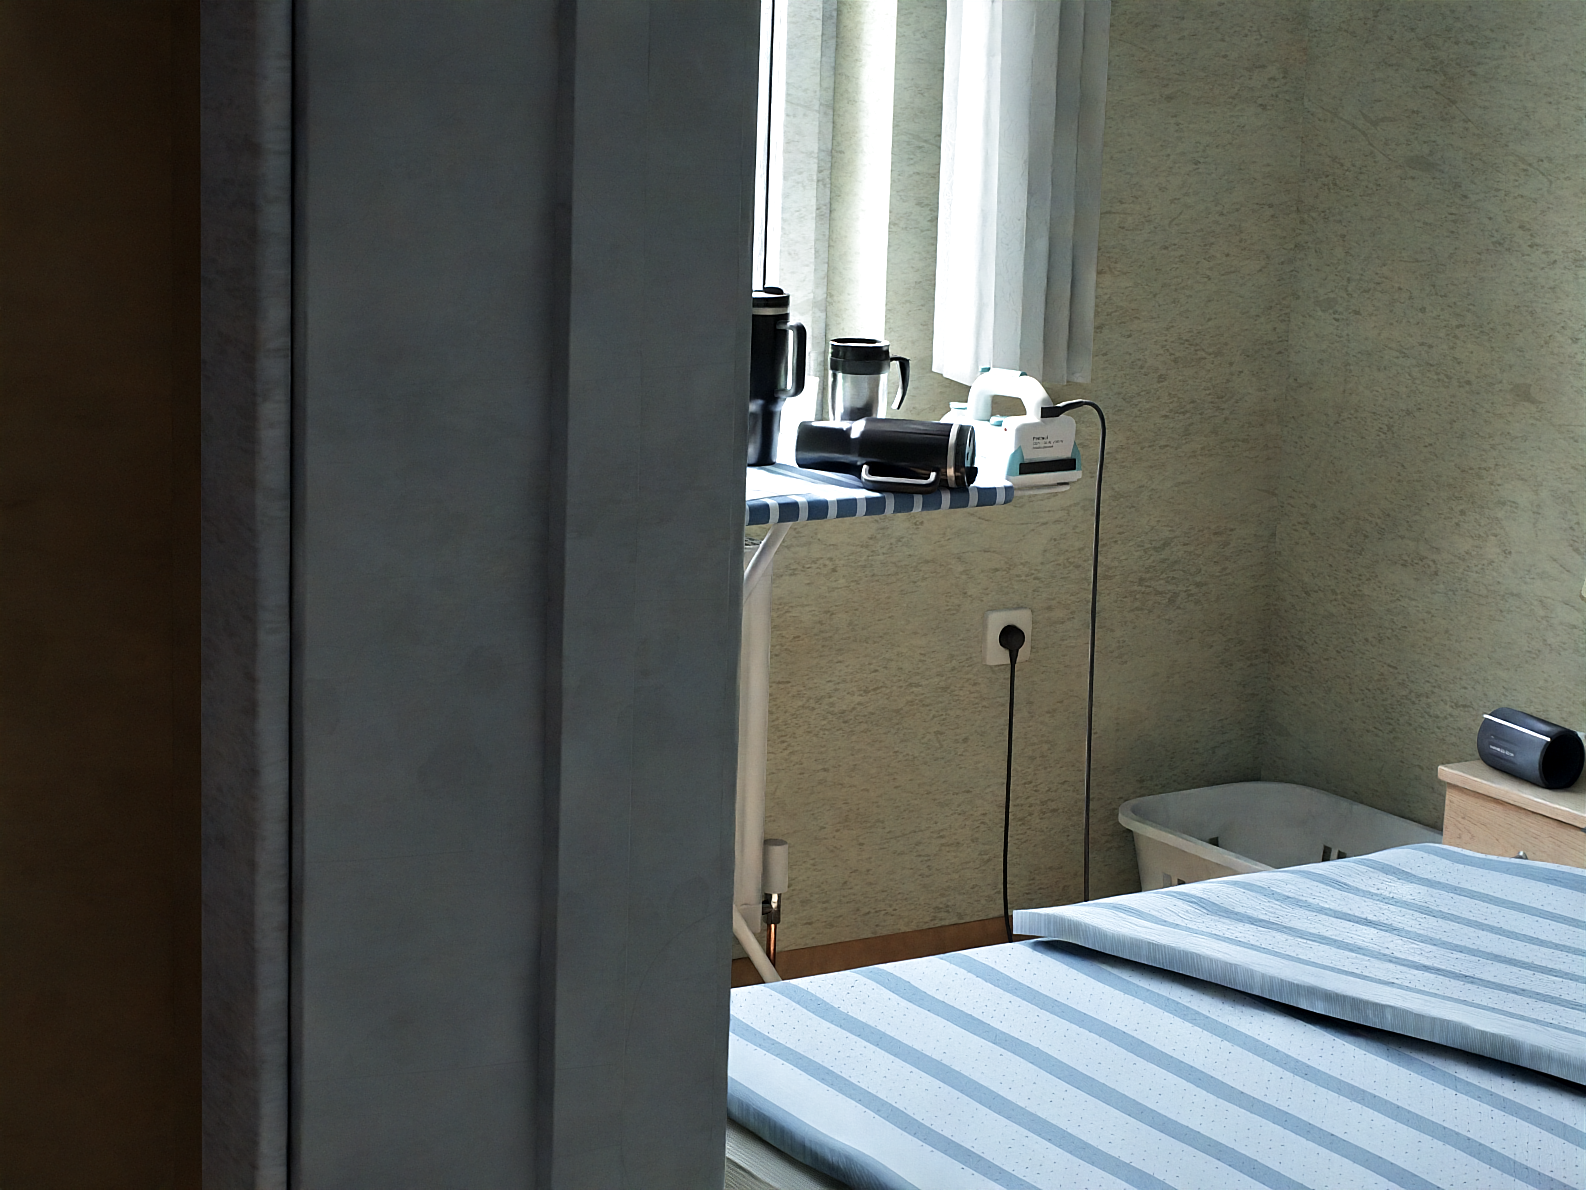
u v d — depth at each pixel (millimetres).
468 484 1128
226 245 1101
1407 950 3692
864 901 5353
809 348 5268
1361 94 5394
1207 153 5429
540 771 1163
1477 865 4010
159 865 1215
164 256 1173
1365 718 5505
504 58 1105
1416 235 5314
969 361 5104
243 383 1099
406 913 1146
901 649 5298
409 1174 1166
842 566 5209
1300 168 5532
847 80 5197
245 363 1096
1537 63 5064
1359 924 3779
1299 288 5557
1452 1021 3439
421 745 1137
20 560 1166
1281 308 5570
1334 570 5540
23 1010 1198
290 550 1110
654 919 1199
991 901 5487
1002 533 5358
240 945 1139
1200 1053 3440
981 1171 3100
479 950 1164
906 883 5390
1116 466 5452
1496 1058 3407
